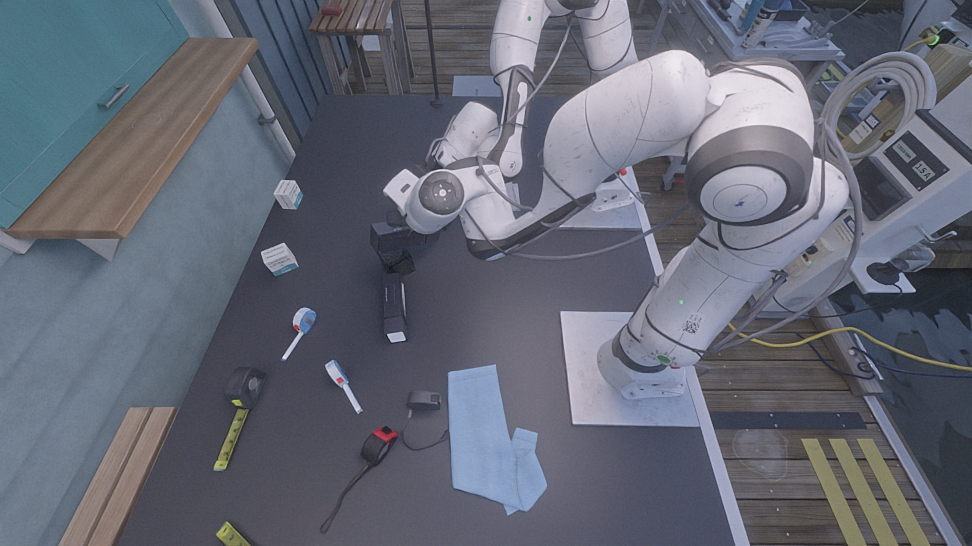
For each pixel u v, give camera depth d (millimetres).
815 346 1743
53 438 990
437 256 1132
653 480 797
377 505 771
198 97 1164
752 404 1593
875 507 1381
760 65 388
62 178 955
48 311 972
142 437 1098
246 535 742
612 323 986
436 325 1002
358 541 737
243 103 1761
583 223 1184
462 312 1024
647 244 1164
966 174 1048
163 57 1269
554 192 490
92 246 1049
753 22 1522
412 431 852
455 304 1038
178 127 1077
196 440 840
